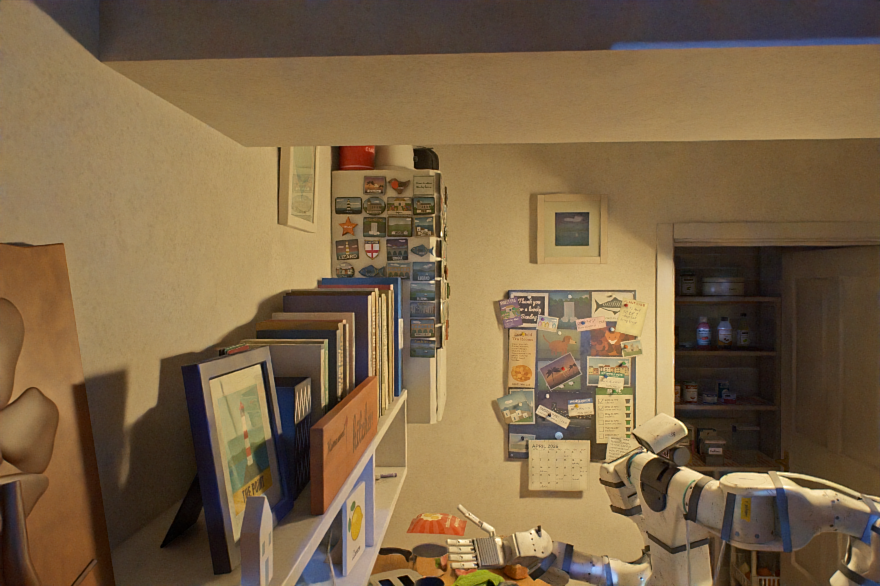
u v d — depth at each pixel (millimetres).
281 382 962
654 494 1625
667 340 2274
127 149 748
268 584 629
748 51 668
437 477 2338
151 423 802
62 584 526
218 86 781
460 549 1762
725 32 656
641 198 2284
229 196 1060
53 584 516
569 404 2293
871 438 2551
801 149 2251
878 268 2501
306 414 934
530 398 2301
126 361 745
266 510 620
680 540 1586
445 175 2321
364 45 677
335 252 1812
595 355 2287
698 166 2271
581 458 2285
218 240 1014
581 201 2281
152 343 805
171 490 855
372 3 676
